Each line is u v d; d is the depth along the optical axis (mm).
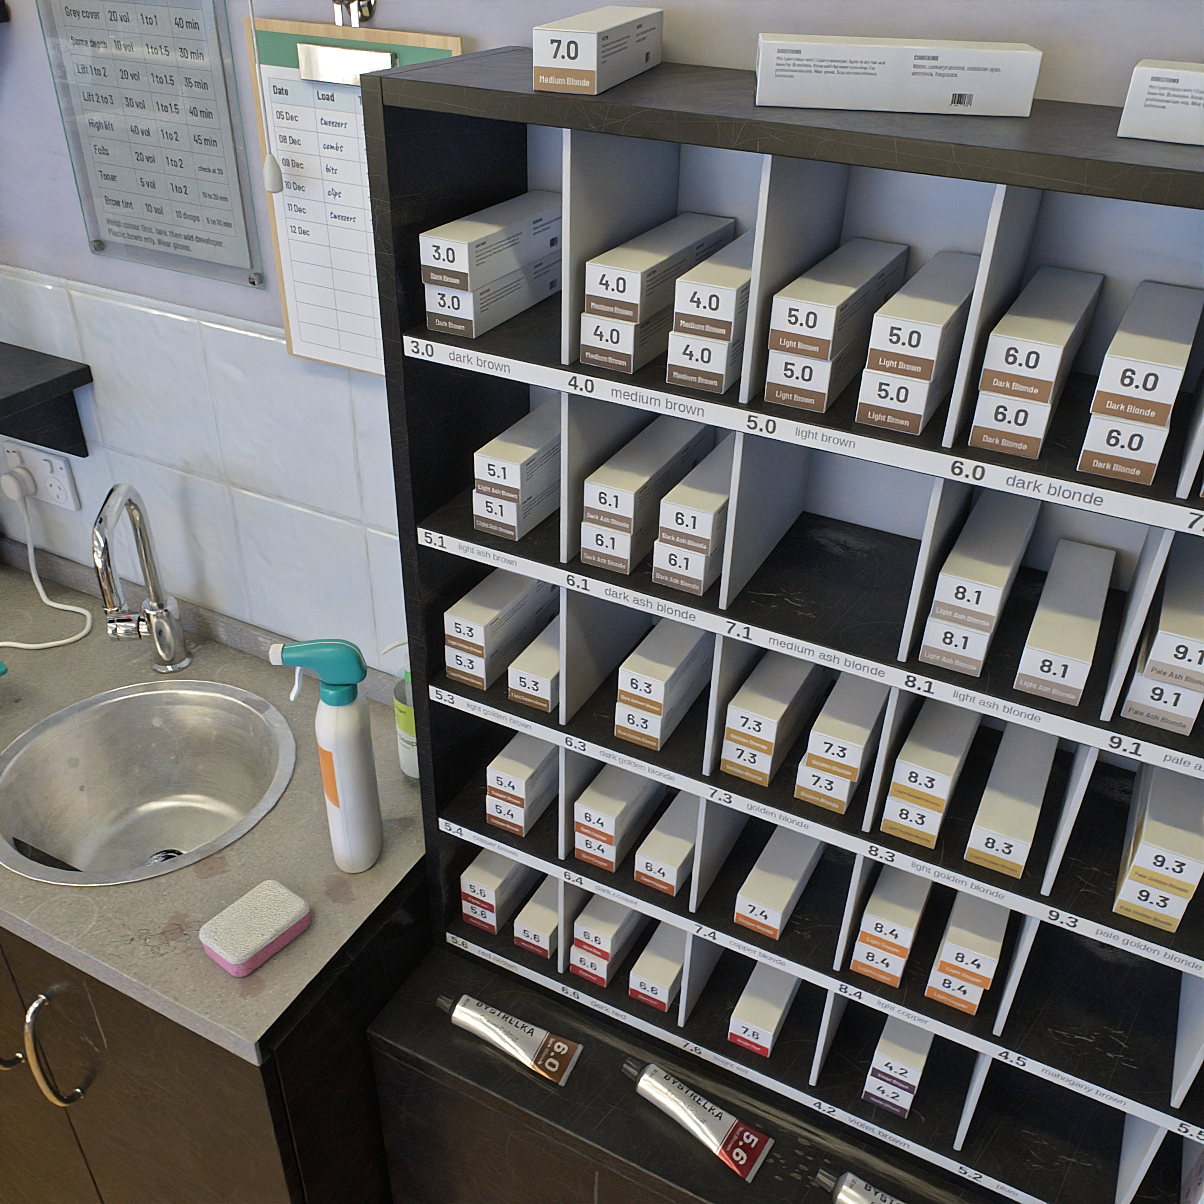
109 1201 1370
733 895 1030
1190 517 639
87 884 1101
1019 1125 1023
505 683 1020
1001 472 677
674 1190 1005
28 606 1511
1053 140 615
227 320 1185
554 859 1061
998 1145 1006
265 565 1351
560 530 926
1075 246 771
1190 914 811
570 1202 1108
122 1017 1070
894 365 693
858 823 880
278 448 1243
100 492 1434
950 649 768
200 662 1416
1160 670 707
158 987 1004
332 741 1030
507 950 1173
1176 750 711
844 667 798
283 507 1286
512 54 850
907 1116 1027
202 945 1045
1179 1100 856
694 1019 1108
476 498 907
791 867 1012
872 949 939
